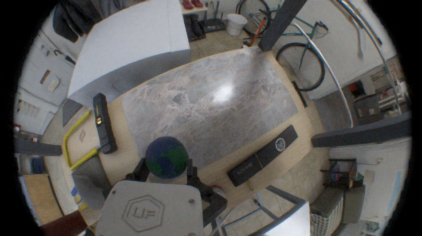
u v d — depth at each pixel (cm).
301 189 125.7
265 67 33.8
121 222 6.2
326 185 121.7
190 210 9.1
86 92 35.8
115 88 45.5
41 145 10.5
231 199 27.4
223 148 28.7
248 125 30.2
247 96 31.4
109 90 44.3
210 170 27.9
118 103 27.4
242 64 32.8
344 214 77.1
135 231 6.0
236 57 33.0
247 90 31.6
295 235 35.9
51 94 61.2
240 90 31.4
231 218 112.1
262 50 35.0
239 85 31.6
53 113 88.2
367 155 65.8
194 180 14.5
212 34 143.5
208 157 28.0
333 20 47.8
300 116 33.1
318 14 59.7
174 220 7.8
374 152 52.8
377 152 47.3
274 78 33.5
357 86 172.2
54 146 17.7
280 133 31.1
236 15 126.9
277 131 31.3
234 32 140.8
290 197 49.9
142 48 36.5
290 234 35.8
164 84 29.3
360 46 35.5
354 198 66.5
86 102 42.1
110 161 25.0
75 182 17.7
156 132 27.5
